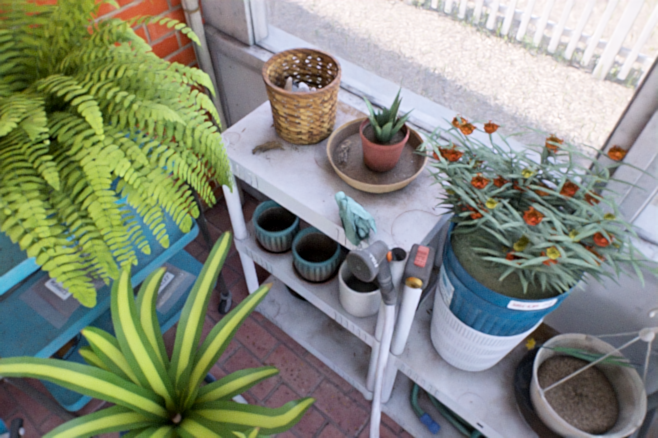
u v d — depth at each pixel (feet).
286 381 5.727
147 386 4.041
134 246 4.713
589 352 4.024
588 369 4.023
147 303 3.911
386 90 4.525
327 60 3.964
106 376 3.627
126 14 4.725
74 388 3.388
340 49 4.579
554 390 3.937
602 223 3.036
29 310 4.281
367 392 5.424
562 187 3.030
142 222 4.896
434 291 4.710
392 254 3.288
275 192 3.843
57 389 4.865
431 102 4.267
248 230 5.152
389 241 3.460
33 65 3.422
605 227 2.745
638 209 3.482
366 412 5.512
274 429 3.591
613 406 3.836
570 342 4.003
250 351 5.957
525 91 9.272
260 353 5.935
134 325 3.783
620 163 3.104
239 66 5.597
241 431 3.672
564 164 2.984
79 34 3.450
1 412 5.490
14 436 3.529
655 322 4.016
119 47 3.588
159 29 5.099
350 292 4.220
